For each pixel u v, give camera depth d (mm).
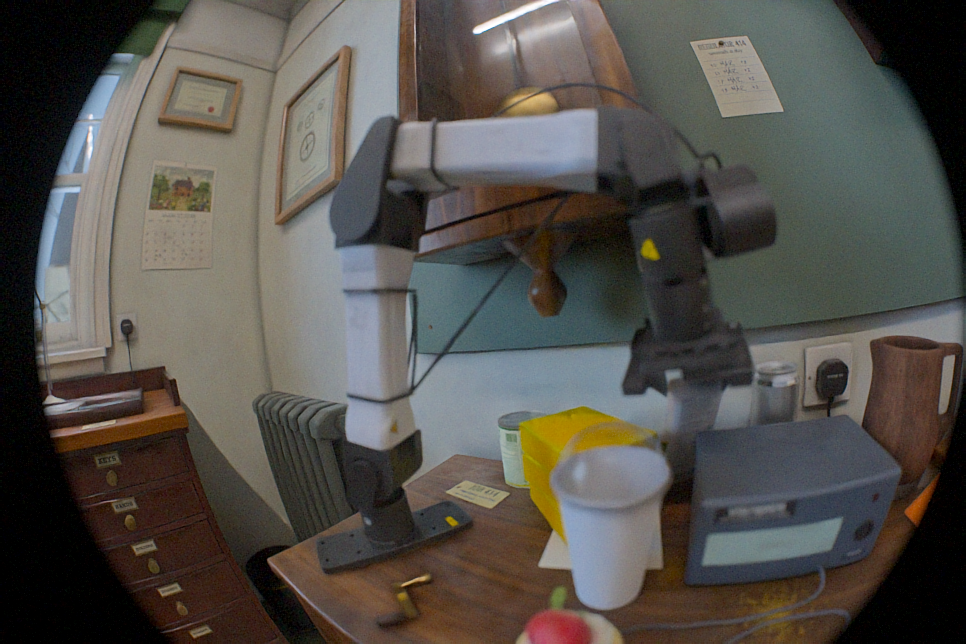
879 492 112
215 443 871
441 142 273
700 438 305
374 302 300
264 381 1106
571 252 492
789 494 163
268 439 800
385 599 237
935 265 179
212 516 452
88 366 456
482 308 576
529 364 561
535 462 382
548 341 521
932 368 124
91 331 481
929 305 201
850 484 133
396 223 307
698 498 209
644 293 444
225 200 982
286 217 920
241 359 1030
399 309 322
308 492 712
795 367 289
